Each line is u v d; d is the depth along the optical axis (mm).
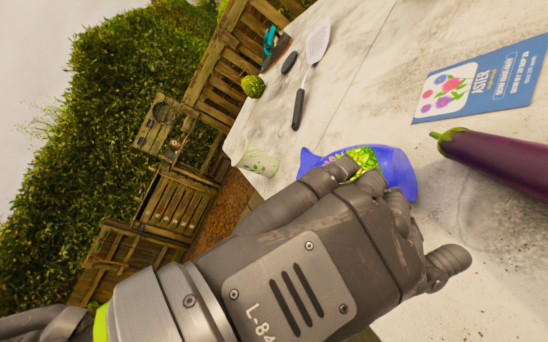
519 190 185
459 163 249
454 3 348
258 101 1076
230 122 3121
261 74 1266
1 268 4441
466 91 273
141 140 3548
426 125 299
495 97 246
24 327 69
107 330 63
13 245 4273
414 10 415
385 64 419
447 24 341
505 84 244
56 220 4605
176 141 3638
